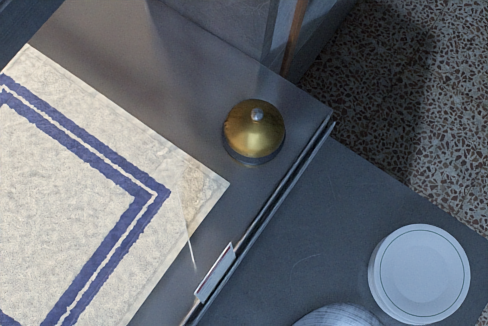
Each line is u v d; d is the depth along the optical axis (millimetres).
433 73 2063
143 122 830
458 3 2153
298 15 899
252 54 857
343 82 2034
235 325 947
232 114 794
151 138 819
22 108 822
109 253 772
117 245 776
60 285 757
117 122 823
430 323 962
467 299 976
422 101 2030
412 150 1978
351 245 993
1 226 774
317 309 942
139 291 761
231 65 861
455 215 1922
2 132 811
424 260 948
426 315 916
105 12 875
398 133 1992
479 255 999
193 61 859
